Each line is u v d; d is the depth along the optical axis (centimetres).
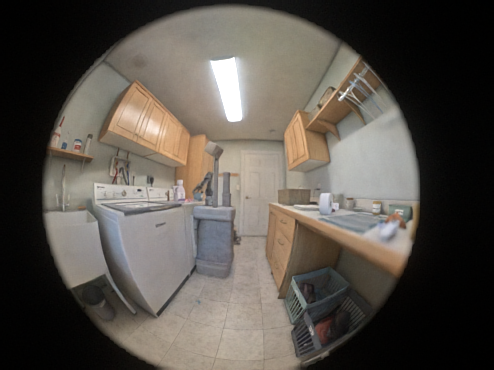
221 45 35.2
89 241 19.0
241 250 183.9
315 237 65.6
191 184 196.4
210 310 57.7
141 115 70.4
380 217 18.6
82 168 30.0
